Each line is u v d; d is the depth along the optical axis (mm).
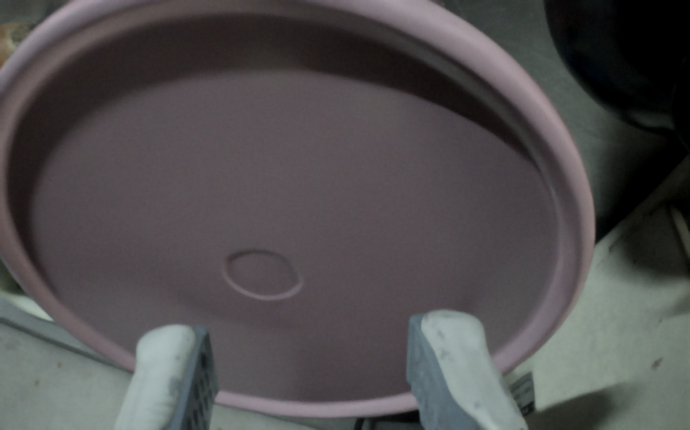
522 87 143
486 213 182
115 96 159
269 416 582
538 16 330
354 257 202
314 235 196
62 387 503
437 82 149
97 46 146
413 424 629
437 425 91
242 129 165
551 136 152
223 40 144
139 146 173
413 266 203
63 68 152
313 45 144
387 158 169
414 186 176
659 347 345
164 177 182
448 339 100
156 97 159
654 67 207
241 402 290
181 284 223
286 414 292
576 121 384
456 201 179
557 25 243
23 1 341
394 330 233
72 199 193
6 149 177
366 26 135
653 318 360
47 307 241
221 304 230
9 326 512
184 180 182
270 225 194
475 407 84
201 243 204
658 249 378
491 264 199
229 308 232
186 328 104
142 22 140
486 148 163
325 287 216
